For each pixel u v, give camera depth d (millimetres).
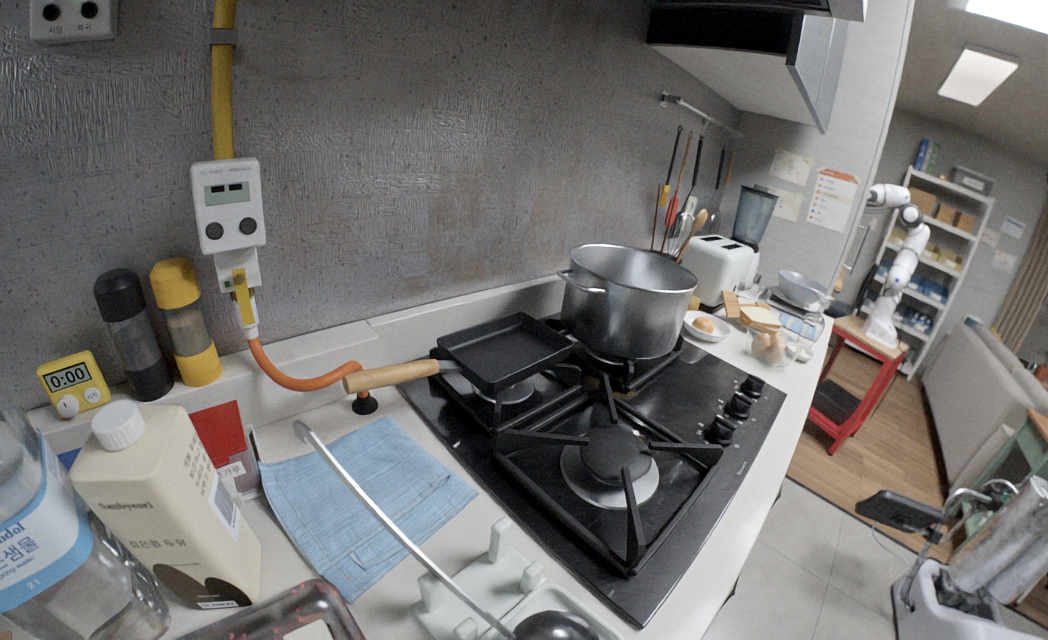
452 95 492
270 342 446
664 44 696
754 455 513
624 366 633
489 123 558
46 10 113
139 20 192
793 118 1056
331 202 438
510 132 594
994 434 1124
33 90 142
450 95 489
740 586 1034
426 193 536
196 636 172
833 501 1392
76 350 249
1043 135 1299
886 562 1068
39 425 203
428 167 519
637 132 842
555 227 780
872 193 1438
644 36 711
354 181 449
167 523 159
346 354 481
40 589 86
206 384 345
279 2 282
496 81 530
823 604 943
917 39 1281
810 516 1316
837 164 1075
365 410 486
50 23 121
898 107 2415
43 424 207
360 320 542
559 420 538
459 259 636
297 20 306
